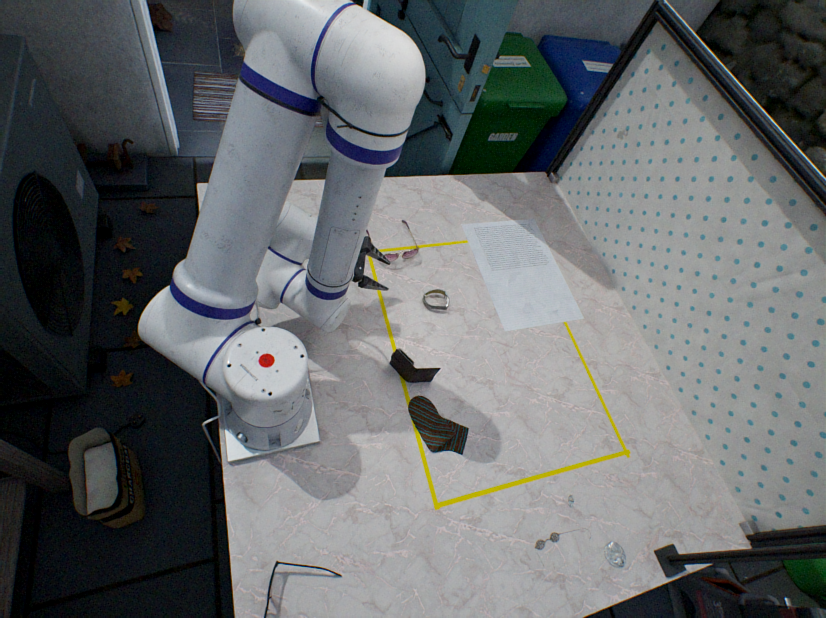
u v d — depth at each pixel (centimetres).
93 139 234.9
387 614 98.8
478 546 109.7
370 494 110.0
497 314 145.1
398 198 160.5
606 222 162.6
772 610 166.1
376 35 63.8
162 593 159.3
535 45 229.2
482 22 134.9
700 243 131.0
